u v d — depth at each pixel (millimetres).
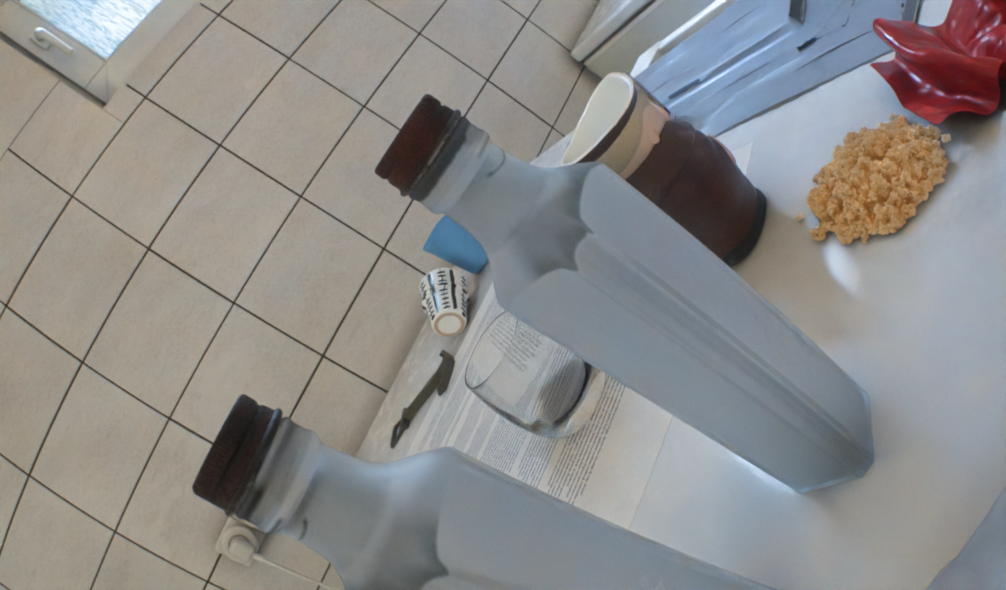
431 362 880
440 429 676
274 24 1075
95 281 861
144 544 821
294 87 1076
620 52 1272
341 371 1034
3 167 795
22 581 694
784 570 203
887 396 205
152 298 904
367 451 926
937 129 234
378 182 1123
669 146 322
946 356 186
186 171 962
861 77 321
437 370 781
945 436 169
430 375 845
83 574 756
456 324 812
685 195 324
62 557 744
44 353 798
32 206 819
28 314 793
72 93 873
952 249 205
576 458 395
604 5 1331
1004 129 195
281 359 990
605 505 337
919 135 241
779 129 386
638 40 1212
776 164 368
